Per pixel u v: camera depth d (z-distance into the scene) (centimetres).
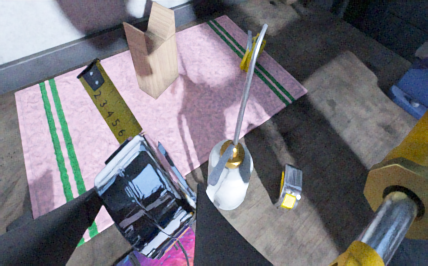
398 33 217.5
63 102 50.9
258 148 48.0
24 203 38.6
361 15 219.9
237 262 8.5
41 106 49.9
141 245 13.2
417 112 55.0
